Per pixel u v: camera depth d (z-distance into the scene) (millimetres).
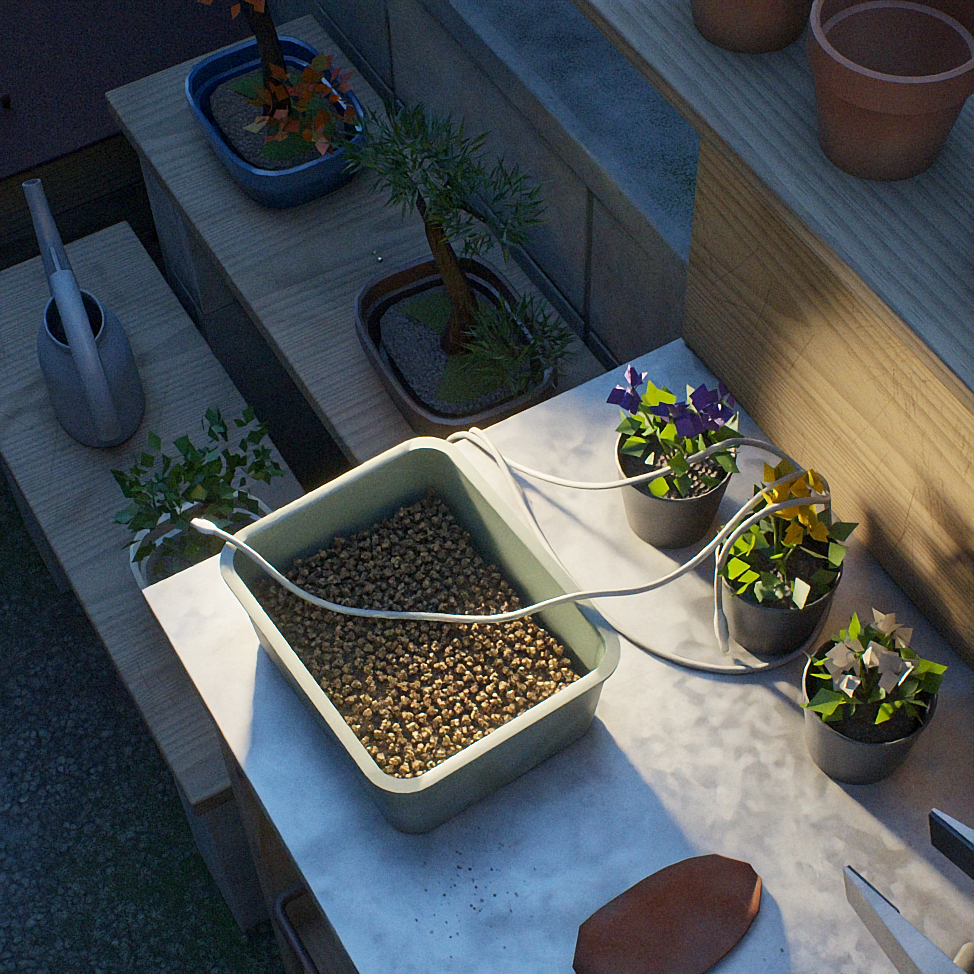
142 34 2183
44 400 2012
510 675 1307
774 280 1358
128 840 2148
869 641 1230
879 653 1201
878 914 748
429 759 1265
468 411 1682
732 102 1079
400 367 1714
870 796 1292
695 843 1275
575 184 1679
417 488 1394
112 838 2149
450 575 1356
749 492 1453
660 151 1592
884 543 1383
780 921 1239
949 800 1288
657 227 1541
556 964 1226
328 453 2433
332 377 1769
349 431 1728
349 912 1252
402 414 1733
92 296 1916
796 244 1306
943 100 972
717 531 1329
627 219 1582
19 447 1974
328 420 1742
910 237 1010
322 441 2408
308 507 1334
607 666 1245
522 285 1833
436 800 1241
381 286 1764
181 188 1930
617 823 1286
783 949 1227
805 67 1095
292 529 1340
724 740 1322
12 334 2071
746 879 1254
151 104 2009
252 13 1819
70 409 1925
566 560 1419
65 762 2212
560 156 1681
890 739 1246
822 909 1243
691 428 1321
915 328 971
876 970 1216
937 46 1032
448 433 1661
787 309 1360
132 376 1941
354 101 1909
